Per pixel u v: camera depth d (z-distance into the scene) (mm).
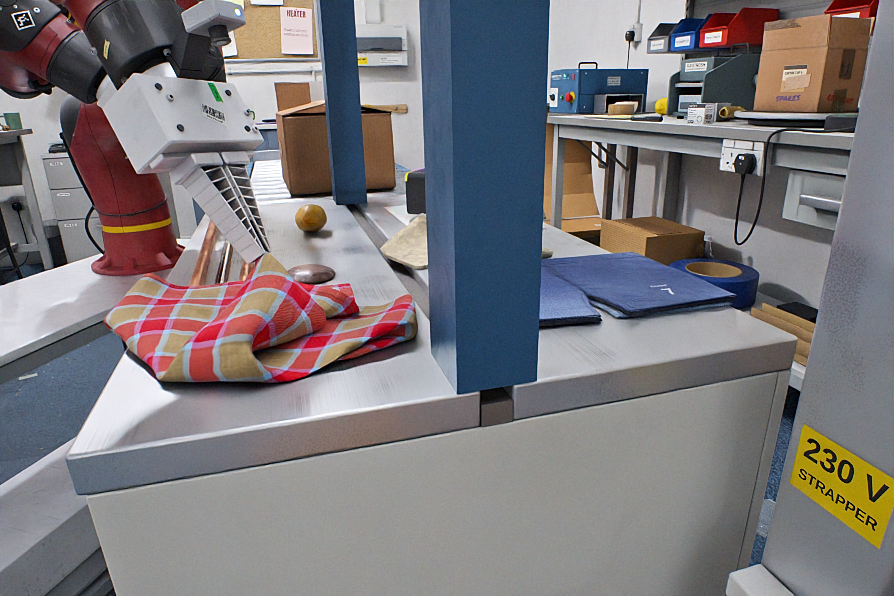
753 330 479
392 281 633
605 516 469
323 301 496
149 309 502
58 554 955
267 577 396
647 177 3075
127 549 360
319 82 1593
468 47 318
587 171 3253
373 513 403
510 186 352
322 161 1224
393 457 393
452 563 439
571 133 2419
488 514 433
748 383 465
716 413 466
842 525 366
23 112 3558
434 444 398
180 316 490
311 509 388
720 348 448
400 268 722
